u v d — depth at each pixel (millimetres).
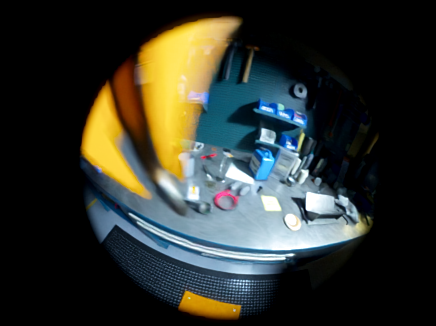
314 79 452
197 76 575
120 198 246
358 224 305
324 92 481
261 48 408
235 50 436
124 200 248
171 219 261
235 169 583
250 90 591
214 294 480
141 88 610
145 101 664
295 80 508
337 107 483
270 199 424
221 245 239
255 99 620
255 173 524
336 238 254
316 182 616
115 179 300
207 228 269
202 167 535
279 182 556
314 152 705
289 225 305
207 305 380
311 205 378
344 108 489
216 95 633
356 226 295
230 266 736
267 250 238
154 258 602
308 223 317
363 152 1765
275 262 619
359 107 428
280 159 530
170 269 574
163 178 62
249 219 323
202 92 643
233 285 572
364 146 1717
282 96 577
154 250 669
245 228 291
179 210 90
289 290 505
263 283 595
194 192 374
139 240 682
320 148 664
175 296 386
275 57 442
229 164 619
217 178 464
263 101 619
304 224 323
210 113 763
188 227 256
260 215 344
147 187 332
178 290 442
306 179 660
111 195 237
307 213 362
